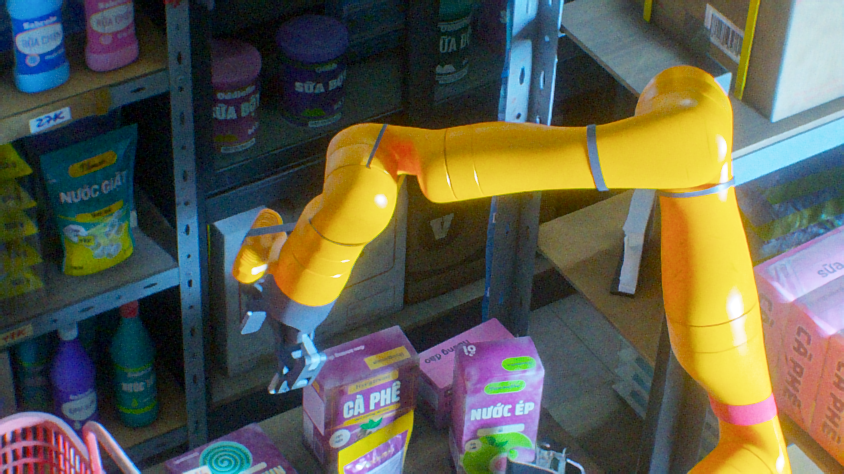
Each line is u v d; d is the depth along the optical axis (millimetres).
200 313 3533
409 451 2477
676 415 2339
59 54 3061
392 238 3808
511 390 2329
